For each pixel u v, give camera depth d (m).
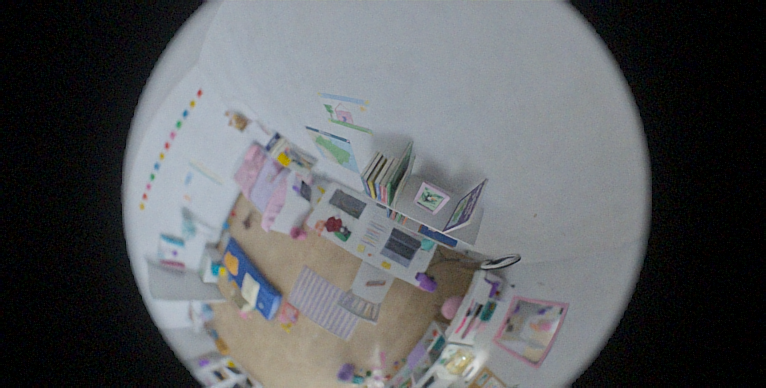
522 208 0.555
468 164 0.552
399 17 0.194
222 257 1.762
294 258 2.068
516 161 0.395
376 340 1.596
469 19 0.137
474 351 0.890
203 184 1.446
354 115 0.618
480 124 0.376
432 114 0.442
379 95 0.466
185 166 0.944
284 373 1.040
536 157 0.326
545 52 0.090
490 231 0.945
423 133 0.538
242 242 2.103
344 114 0.638
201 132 1.086
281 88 0.605
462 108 0.366
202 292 1.029
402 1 0.148
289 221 1.954
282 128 1.122
